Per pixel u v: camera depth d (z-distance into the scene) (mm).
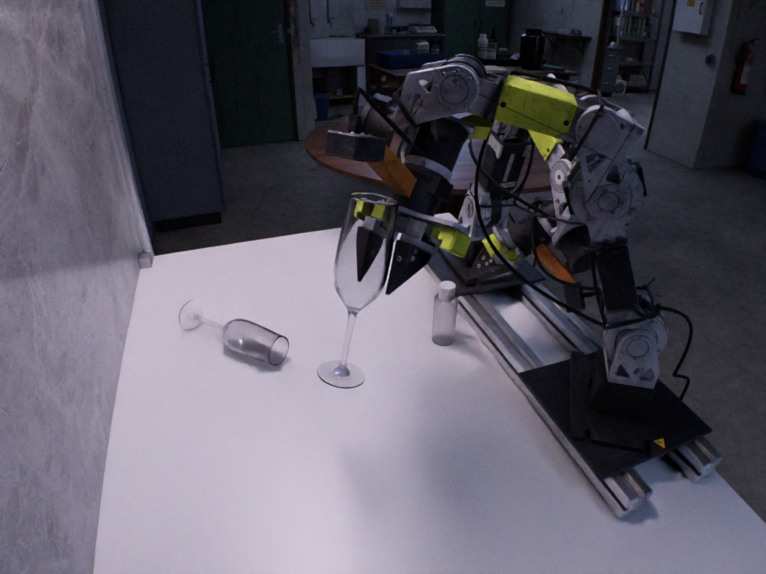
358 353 829
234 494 591
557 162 631
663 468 607
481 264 736
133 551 516
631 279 525
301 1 4117
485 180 850
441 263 997
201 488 597
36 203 542
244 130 4576
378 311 934
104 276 792
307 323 903
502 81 456
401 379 773
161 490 591
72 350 591
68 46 719
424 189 523
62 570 420
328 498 588
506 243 685
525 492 590
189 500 581
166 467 623
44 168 580
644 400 593
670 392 667
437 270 973
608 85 6945
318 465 632
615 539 525
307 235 1216
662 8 6912
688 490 573
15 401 415
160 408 716
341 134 439
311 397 740
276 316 922
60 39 679
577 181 490
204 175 2941
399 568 509
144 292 997
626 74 7556
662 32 7529
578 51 5280
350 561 517
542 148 669
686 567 484
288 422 697
